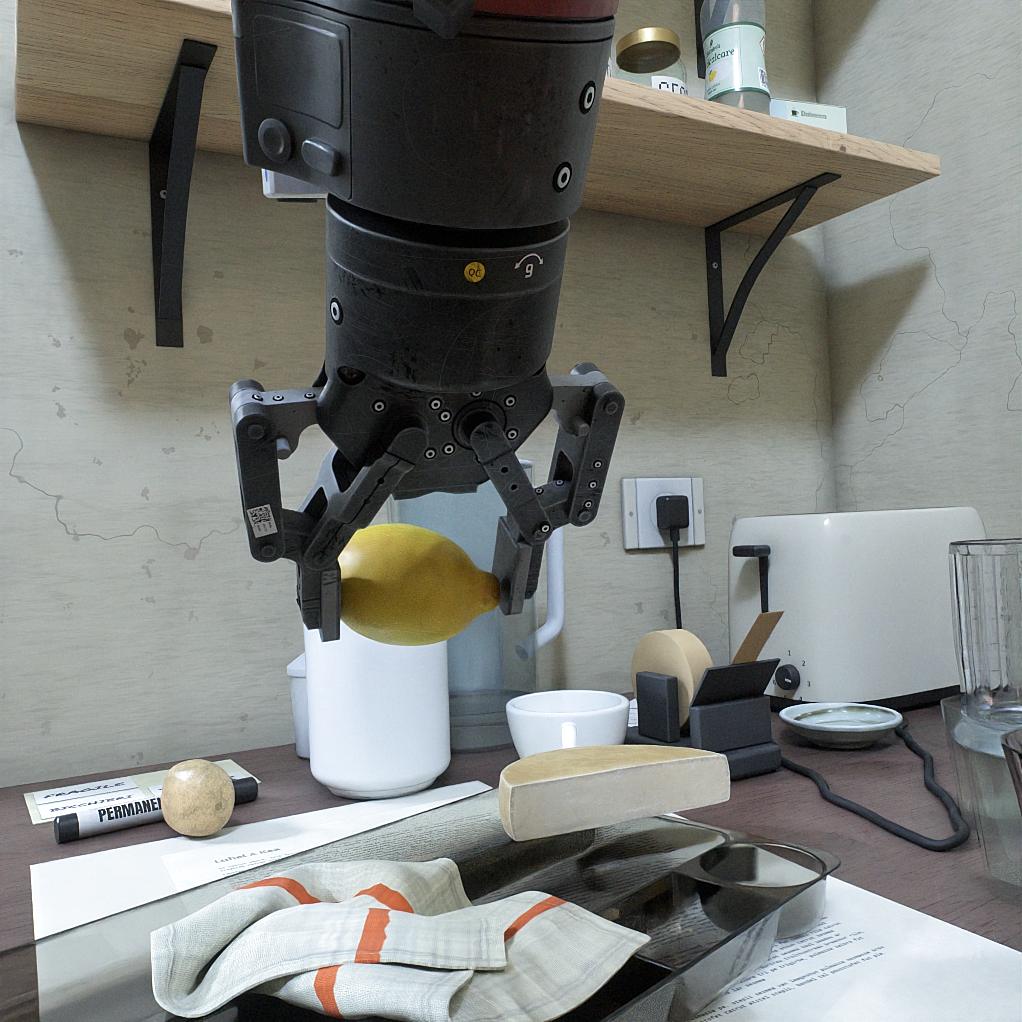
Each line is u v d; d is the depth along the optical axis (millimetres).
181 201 786
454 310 262
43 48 675
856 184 1026
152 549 830
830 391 1253
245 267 878
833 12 1229
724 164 952
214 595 854
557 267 277
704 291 1152
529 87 229
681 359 1130
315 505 337
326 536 322
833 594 837
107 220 821
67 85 730
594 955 346
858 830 547
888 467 1175
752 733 679
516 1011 313
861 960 387
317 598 344
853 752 726
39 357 791
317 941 346
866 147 953
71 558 798
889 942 402
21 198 789
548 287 276
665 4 1138
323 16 232
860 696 834
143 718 821
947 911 432
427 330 265
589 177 971
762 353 1195
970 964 379
